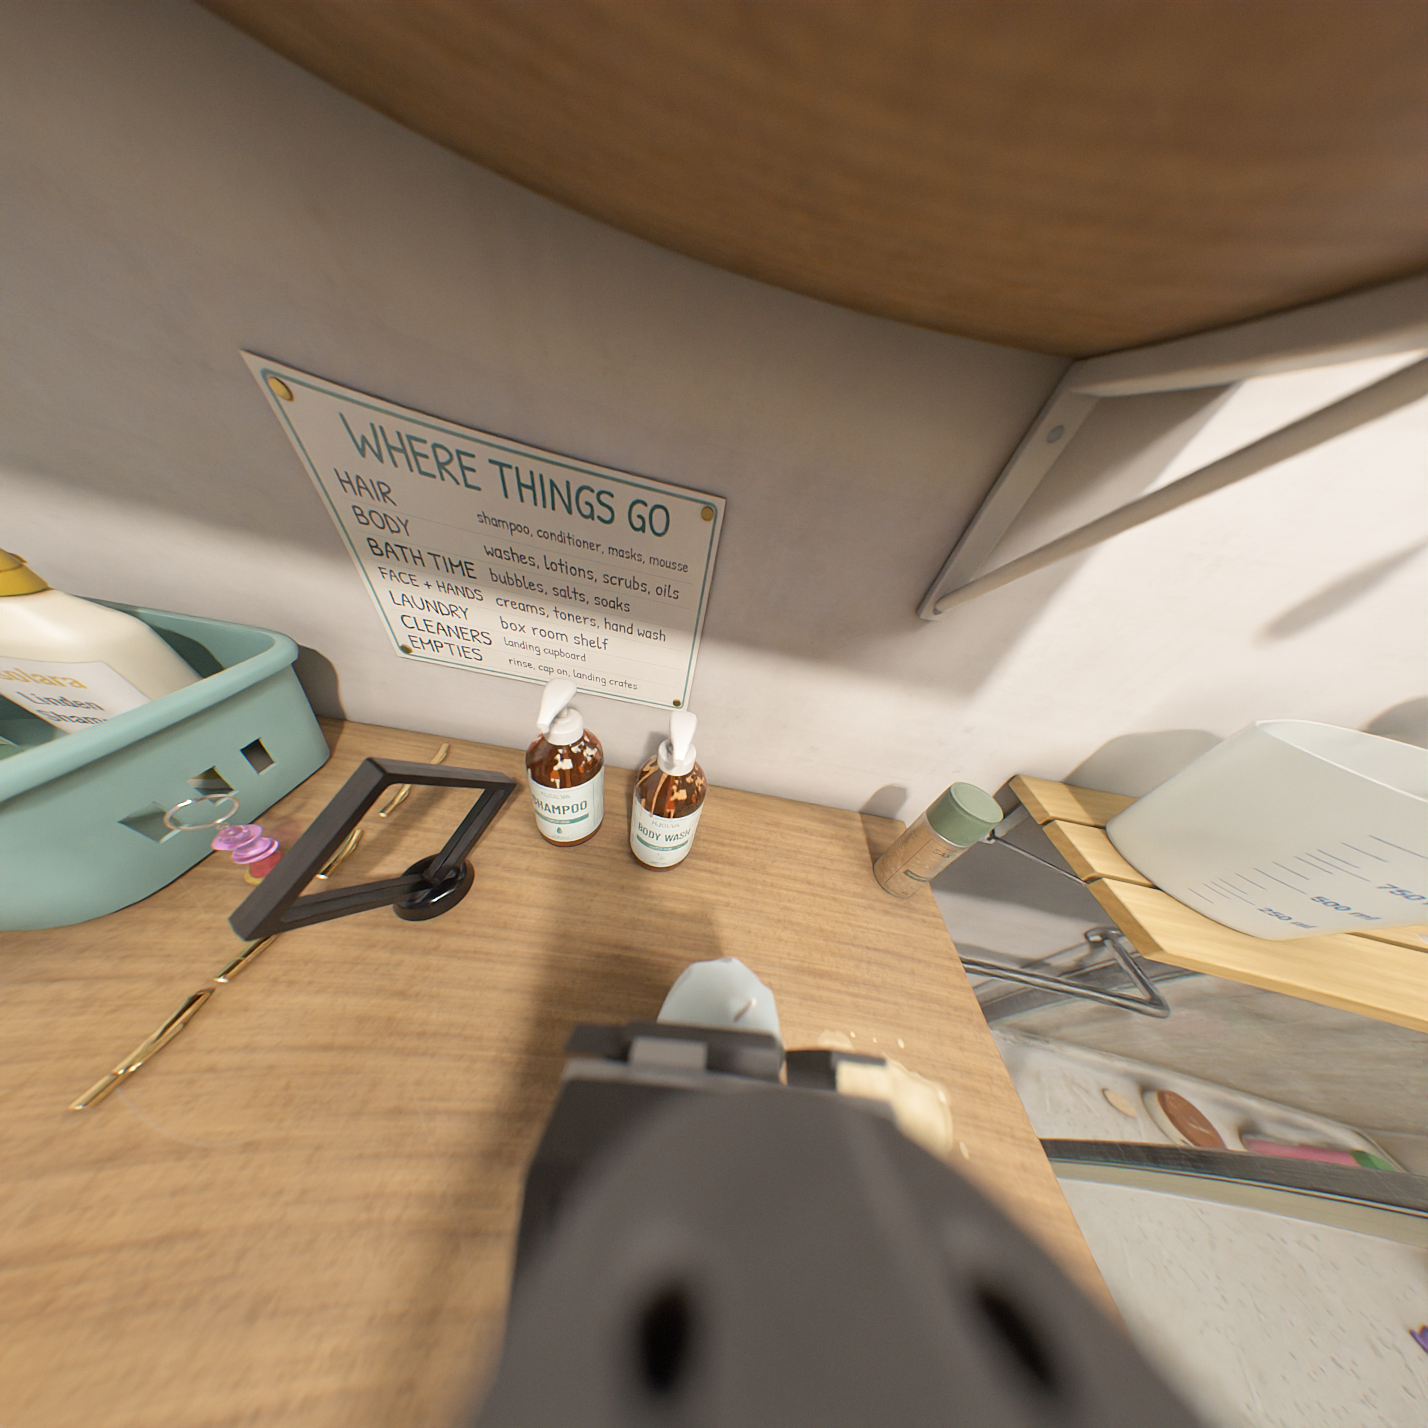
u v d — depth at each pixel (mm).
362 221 217
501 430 261
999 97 84
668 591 320
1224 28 72
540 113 136
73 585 368
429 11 118
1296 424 142
